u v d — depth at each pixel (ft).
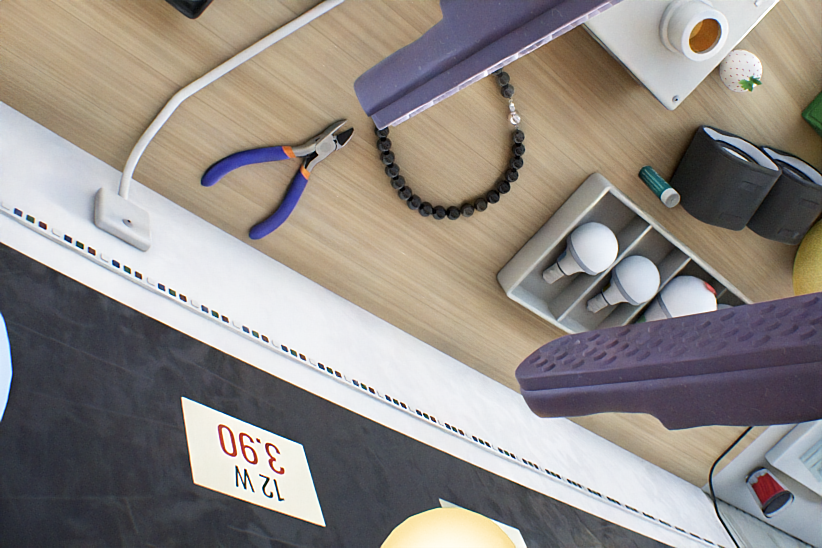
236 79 1.976
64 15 1.765
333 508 1.552
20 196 1.592
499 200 2.418
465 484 2.022
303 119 2.088
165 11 1.838
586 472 2.738
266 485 1.456
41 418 1.178
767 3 2.163
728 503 3.945
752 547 3.634
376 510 1.652
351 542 1.507
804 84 2.579
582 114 2.358
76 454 1.177
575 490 2.543
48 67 1.810
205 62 1.930
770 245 2.916
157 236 1.889
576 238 2.471
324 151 2.116
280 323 2.009
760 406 0.440
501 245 2.506
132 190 1.965
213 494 1.336
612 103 2.373
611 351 0.534
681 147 2.542
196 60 1.920
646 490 3.041
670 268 2.709
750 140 2.623
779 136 2.657
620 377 0.508
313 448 1.665
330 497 1.574
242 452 1.480
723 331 0.466
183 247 1.941
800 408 0.423
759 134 2.623
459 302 2.568
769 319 0.454
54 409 1.213
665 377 0.482
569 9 0.415
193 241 2.001
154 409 1.394
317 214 2.243
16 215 1.518
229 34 1.915
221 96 1.985
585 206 2.426
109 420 1.288
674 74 2.182
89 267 1.593
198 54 1.914
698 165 2.441
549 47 2.212
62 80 1.836
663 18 2.072
